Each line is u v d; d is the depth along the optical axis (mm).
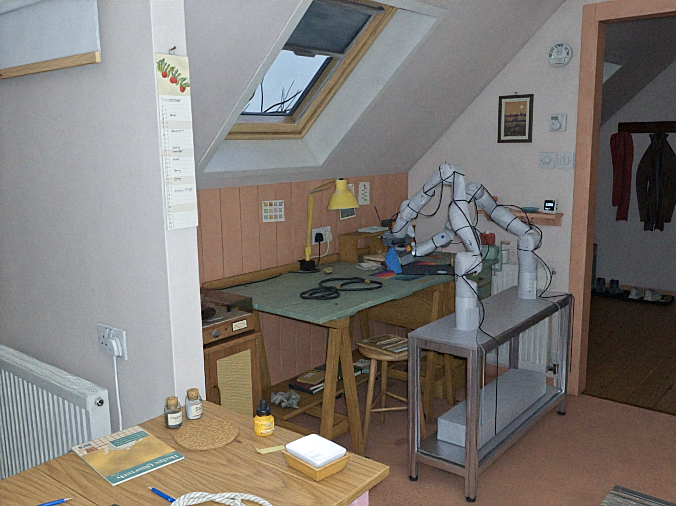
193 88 2327
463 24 3034
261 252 3279
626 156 5876
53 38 1824
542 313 3042
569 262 3632
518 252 3241
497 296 3302
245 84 2479
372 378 3073
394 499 2669
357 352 3757
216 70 2316
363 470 1405
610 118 6017
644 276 6031
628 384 3869
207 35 2143
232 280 3113
